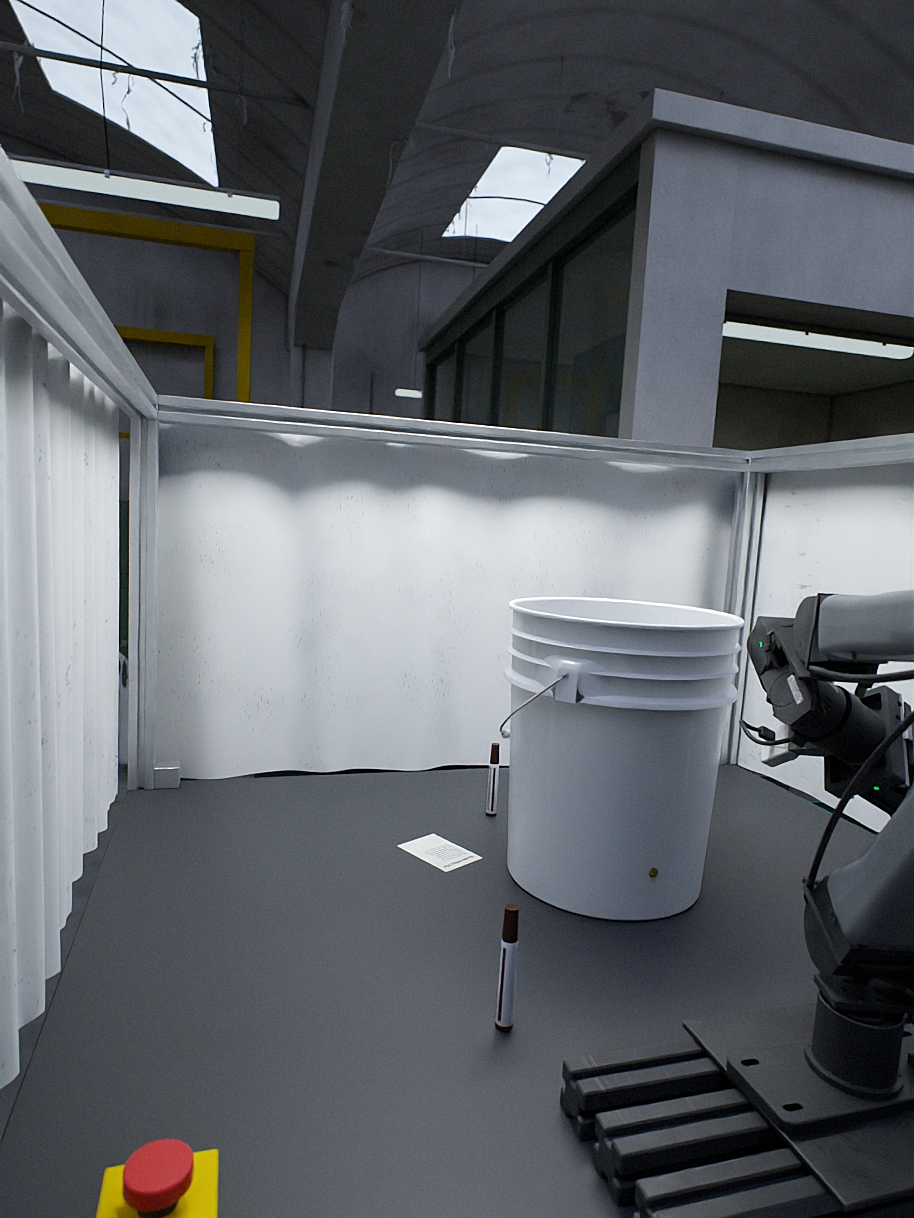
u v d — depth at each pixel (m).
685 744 0.901
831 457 1.308
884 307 2.681
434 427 1.326
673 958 0.851
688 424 2.550
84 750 1.011
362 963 0.808
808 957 0.869
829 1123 0.555
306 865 1.027
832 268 2.611
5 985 0.606
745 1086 0.587
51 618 0.725
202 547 1.291
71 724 0.853
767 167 2.504
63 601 0.820
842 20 4.471
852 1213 0.521
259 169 6.049
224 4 4.286
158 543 1.285
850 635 0.597
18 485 0.636
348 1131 0.586
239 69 4.833
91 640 1.005
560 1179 0.554
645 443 1.443
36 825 0.680
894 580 1.251
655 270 2.452
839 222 2.595
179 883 0.958
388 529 1.390
